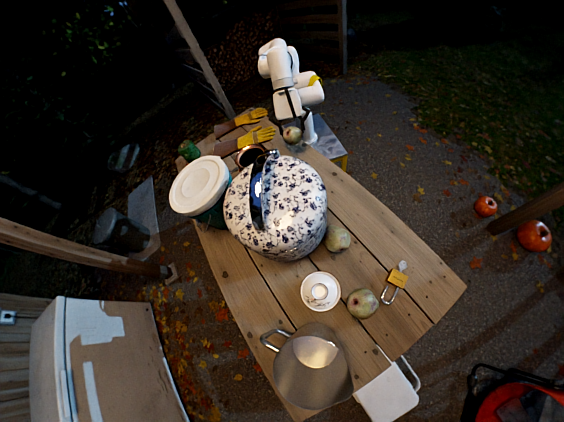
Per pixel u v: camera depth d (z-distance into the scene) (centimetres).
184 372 102.5
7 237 39.6
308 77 70.8
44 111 253.8
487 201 91.7
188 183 47.9
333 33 198.7
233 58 269.8
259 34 254.4
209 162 49.6
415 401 46.1
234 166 74.4
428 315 32.4
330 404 19.7
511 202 91.5
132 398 65.3
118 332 89.9
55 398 35.1
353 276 42.5
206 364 102.9
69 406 37.5
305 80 71.6
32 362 47.6
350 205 52.0
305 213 31.2
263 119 86.5
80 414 38.3
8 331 48.9
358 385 29.7
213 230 61.4
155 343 110.2
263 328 42.0
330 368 31.3
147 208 205.0
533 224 68.9
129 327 100.3
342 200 53.6
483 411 40.5
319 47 239.7
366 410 50.3
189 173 50.1
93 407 45.4
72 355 54.9
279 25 260.0
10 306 57.9
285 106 54.6
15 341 50.2
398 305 35.9
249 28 242.3
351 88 212.4
